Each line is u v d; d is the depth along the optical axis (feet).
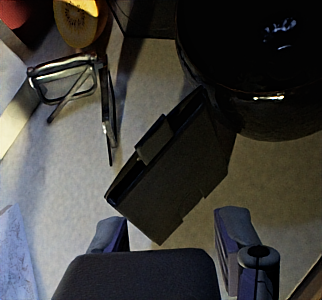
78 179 1.046
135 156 0.615
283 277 0.726
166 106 0.949
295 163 0.760
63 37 1.128
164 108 0.950
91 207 1.002
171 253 0.166
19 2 1.143
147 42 1.025
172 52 0.975
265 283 0.317
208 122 0.622
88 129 1.067
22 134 1.208
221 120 0.705
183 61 0.667
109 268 0.165
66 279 0.165
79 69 1.009
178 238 0.855
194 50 0.780
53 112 1.117
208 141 0.665
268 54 0.795
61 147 1.106
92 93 1.081
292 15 0.778
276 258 0.339
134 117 0.993
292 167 0.761
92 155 1.039
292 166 0.761
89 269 0.168
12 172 1.193
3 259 1.117
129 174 0.640
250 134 0.690
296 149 0.765
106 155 1.013
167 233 0.830
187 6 0.734
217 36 0.824
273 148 0.789
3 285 1.097
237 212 0.442
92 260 0.175
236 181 0.814
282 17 0.788
